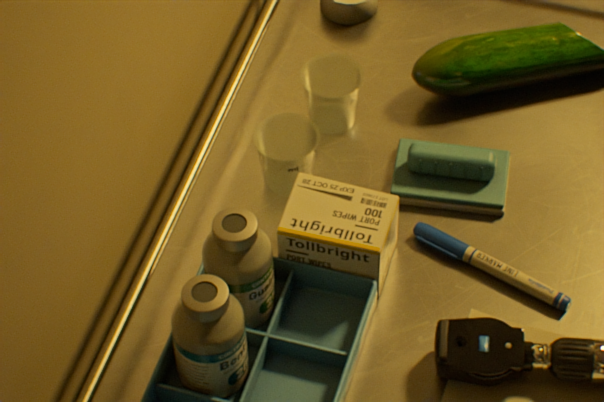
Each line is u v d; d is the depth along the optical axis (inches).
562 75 47.42
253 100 47.82
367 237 41.01
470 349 39.83
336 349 41.12
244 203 44.91
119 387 40.54
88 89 38.46
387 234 41.37
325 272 41.75
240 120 47.23
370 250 40.69
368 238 40.98
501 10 50.57
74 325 41.42
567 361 39.62
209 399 39.25
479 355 39.73
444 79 46.37
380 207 41.87
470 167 44.20
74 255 40.17
